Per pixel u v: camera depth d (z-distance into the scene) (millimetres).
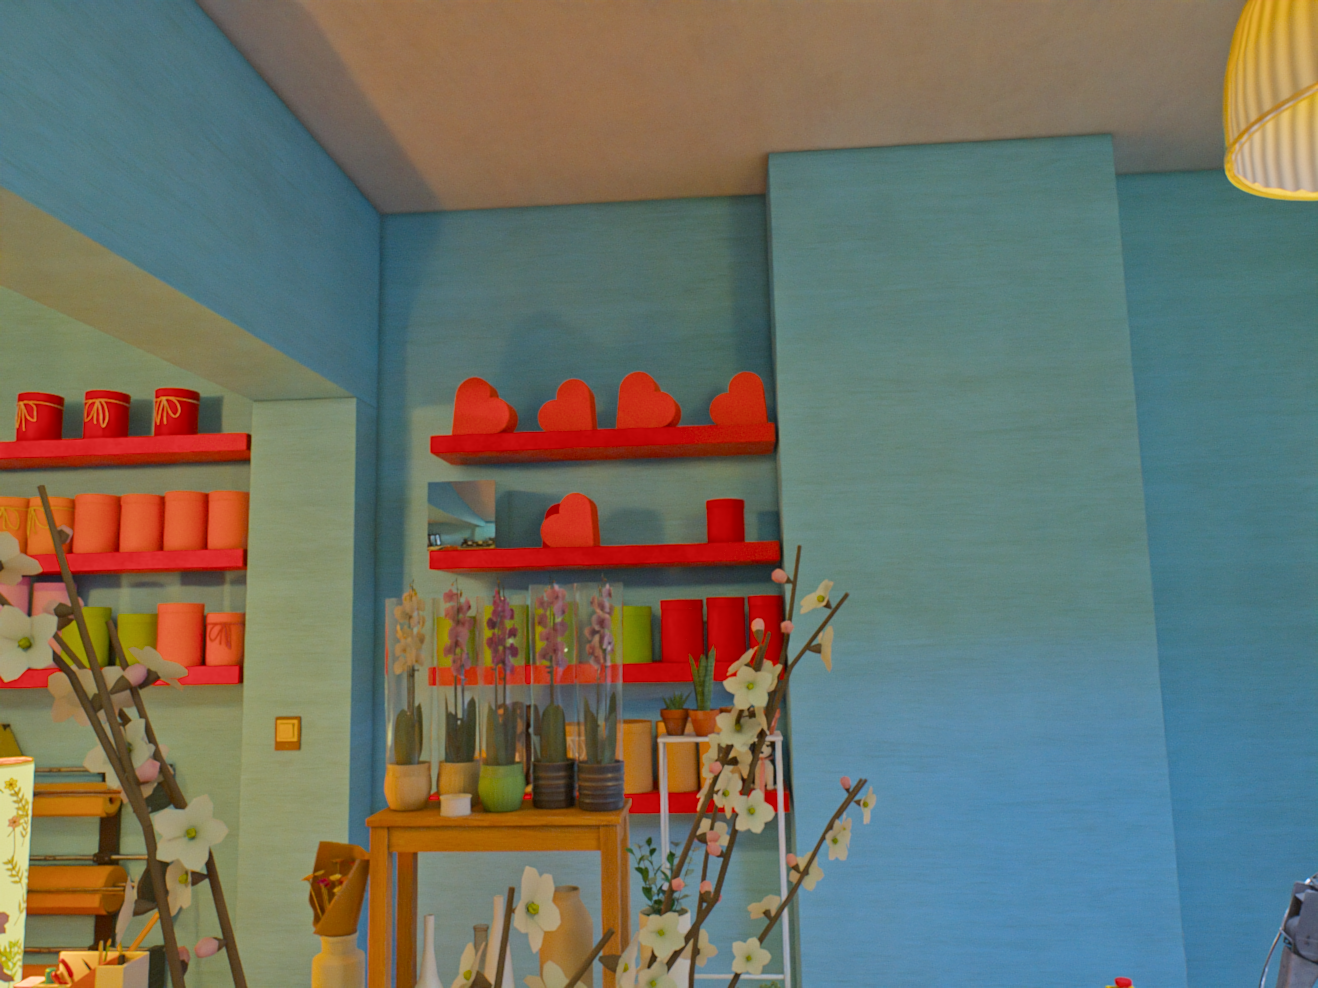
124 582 4272
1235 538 3945
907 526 3675
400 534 4207
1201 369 4043
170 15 2751
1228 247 4101
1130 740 3516
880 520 3685
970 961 3460
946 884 3499
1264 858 3782
